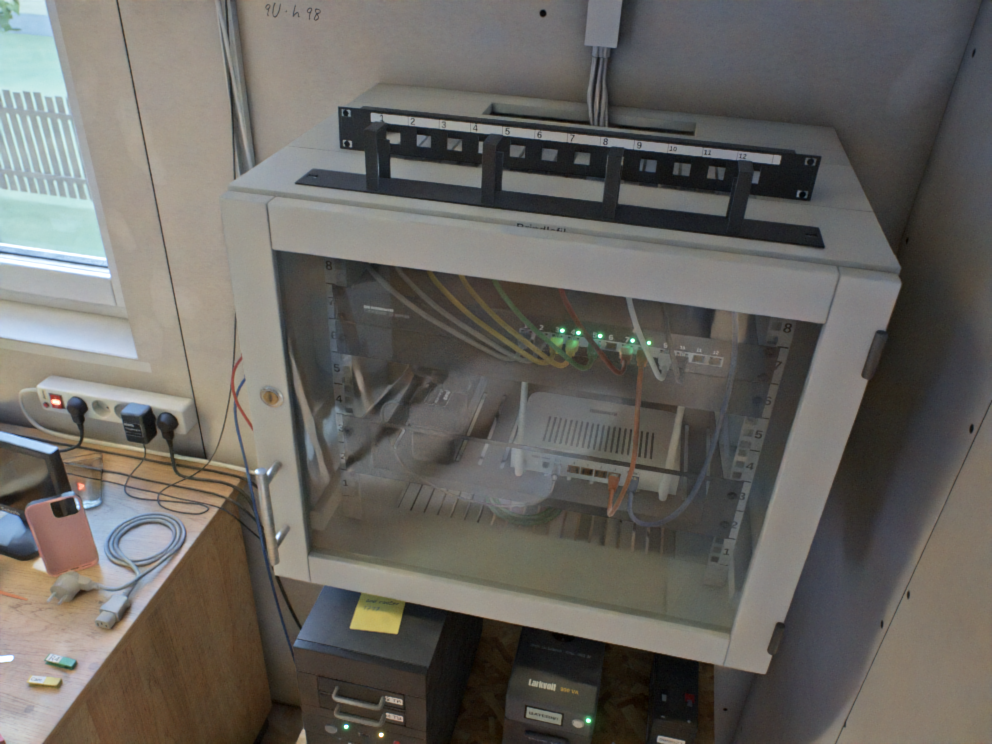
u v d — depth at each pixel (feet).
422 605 3.451
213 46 3.735
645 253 2.247
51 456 4.019
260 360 2.742
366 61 3.619
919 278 3.219
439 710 3.594
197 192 4.160
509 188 2.575
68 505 4.200
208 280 4.437
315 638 3.285
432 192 2.498
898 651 2.844
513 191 2.554
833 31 3.164
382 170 2.573
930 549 2.704
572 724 3.627
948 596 2.512
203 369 4.783
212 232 4.268
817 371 2.321
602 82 3.375
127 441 5.248
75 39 3.863
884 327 2.210
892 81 3.211
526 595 3.093
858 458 3.655
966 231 2.817
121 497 4.794
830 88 3.272
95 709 3.949
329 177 2.572
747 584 2.805
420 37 3.514
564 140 2.653
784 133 3.230
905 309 3.330
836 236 2.352
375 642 3.281
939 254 3.041
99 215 4.774
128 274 4.533
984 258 2.633
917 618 2.723
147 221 4.320
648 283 2.292
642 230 2.330
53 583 4.227
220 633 5.170
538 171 2.763
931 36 3.102
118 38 3.814
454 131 2.718
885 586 3.069
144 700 4.384
